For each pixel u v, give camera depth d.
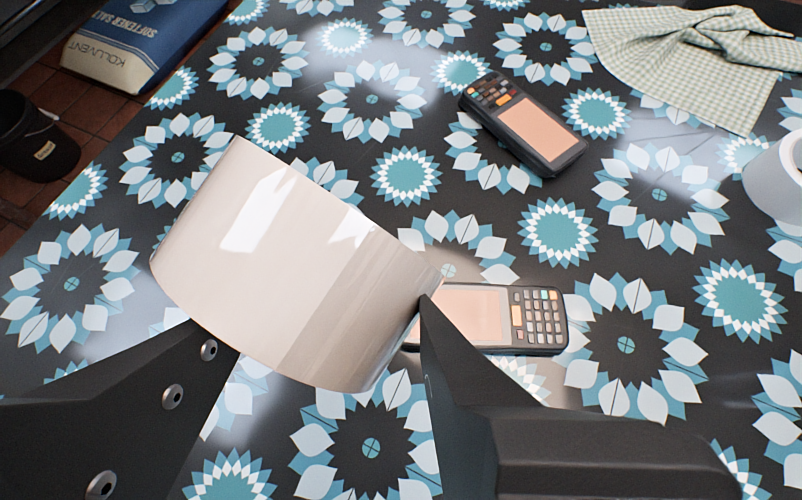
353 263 0.099
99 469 0.074
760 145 0.457
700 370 0.356
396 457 0.336
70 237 0.441
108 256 0.429
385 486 0.328
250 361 0.375
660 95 0.494
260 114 0.508
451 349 0.086
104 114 1.471
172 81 0.540
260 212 0.097
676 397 0.348
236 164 0.105
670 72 0.509
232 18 0.592
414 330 0.357
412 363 0.369
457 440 0.068
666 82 0.502
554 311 0.359
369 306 0.105
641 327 0.374
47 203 1.310
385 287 0.106
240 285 0.095
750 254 0.401
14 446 0.059
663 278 0.394
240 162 0.105
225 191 0.103
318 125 0.496
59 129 1.314
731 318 0.375
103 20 1.495
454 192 0.446
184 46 1.550
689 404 0.345
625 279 0.395
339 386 0.109
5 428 0.058
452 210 0.437
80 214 0.454
